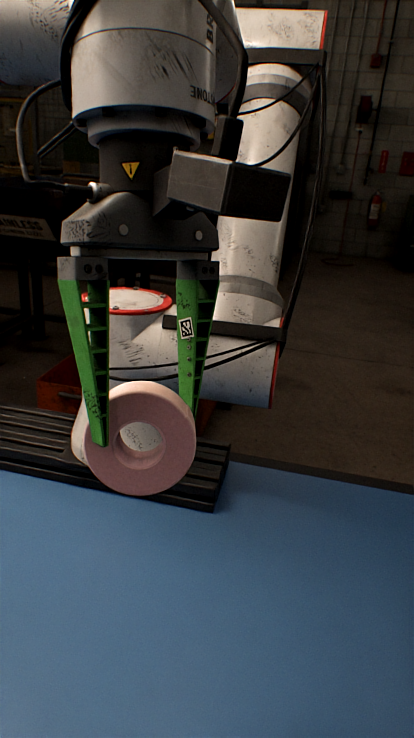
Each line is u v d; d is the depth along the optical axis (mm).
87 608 511
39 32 350
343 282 5889
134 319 591
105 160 271
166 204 258
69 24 252
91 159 4680
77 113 262
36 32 350
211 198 222
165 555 585
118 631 489
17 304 4215
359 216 7406
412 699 447
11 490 674
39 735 399
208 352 586
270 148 632
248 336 576
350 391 3073
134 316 589
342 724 423
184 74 250
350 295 5328
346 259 7327
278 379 3163
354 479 759
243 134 646
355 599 546
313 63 627
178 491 656
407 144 6930
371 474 2262
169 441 307
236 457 792
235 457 791
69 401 2064
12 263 5225
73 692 432
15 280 4926
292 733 414
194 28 250
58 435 734
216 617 512
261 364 576
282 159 638
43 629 486
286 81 634
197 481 655
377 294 5456
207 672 457
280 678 457
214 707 429
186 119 265
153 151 263
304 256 580
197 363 334
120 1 237
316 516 669
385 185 7177
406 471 2304
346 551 612
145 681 445
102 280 273
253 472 752
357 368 3429
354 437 2558
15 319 3352
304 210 7556
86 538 602
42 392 2080
